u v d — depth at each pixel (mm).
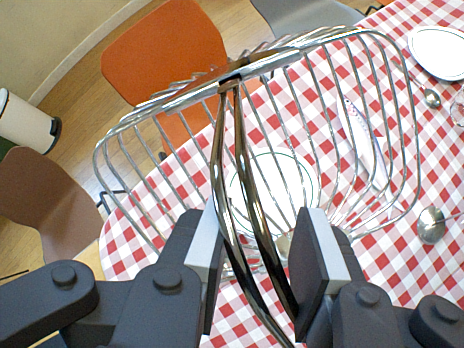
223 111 114
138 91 896
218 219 66
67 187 1046
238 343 458
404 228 422
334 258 60
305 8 953
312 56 552
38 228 1072
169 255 63
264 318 66
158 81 907
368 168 457
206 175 563
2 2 1304
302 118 294
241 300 481
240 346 455
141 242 571
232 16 1643
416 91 471
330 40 153
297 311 65
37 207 1019
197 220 79
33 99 2054
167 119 1000
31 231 1718
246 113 565
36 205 1010
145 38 780
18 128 1526
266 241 62
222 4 1710
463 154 404
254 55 184
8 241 1813
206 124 946
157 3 1957
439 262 375
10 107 1410
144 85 892
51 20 1604
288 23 964
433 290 365
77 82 1974
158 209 577
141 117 185
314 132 523
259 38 1522
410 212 425
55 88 2085
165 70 891
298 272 75
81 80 1961
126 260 567
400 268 404
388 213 438
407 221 423
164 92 231
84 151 1711
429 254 388
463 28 462
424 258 390
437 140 433
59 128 1870
